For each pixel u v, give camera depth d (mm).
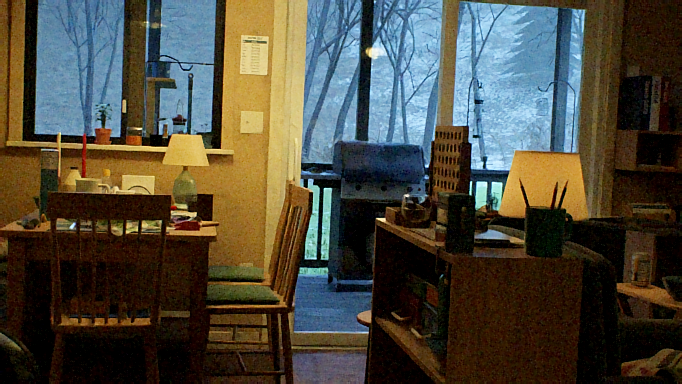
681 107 5136
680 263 5200
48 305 4673
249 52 4738
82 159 4519
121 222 3538
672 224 4128
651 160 5118
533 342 1904
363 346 4972
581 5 5077
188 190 4484
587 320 2104
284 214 4458
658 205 5036
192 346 3562
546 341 1909
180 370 4353
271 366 4253
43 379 4101
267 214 4801
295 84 4813
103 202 3135
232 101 4731
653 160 5120
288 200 4204
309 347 4907
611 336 2250
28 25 4617
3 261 4304
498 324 1890
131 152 4685
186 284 4774
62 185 4643
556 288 1904
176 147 4442
